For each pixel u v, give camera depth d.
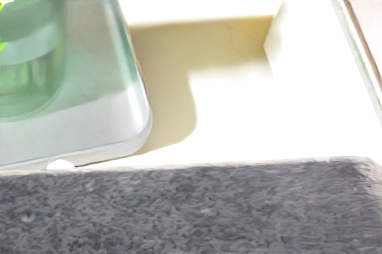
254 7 0.577
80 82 0.531
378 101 0.438
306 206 0.051
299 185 0.054
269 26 0.572
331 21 0.470
